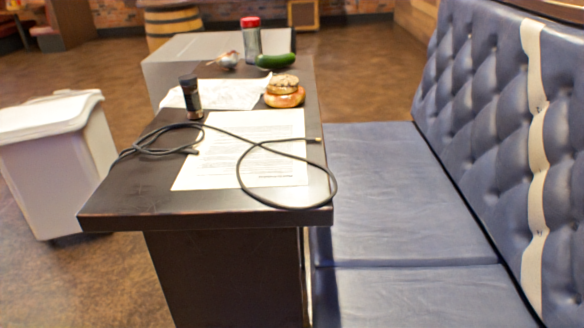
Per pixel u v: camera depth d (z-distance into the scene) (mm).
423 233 927
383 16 6906
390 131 1419
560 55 662
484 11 951
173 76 2036
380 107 3415
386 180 1133
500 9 897
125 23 7098
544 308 657
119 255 1924
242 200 592
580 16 663
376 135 1399
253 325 829
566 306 621
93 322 1568
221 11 6941
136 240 2019
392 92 3724
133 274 1805
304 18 6162
